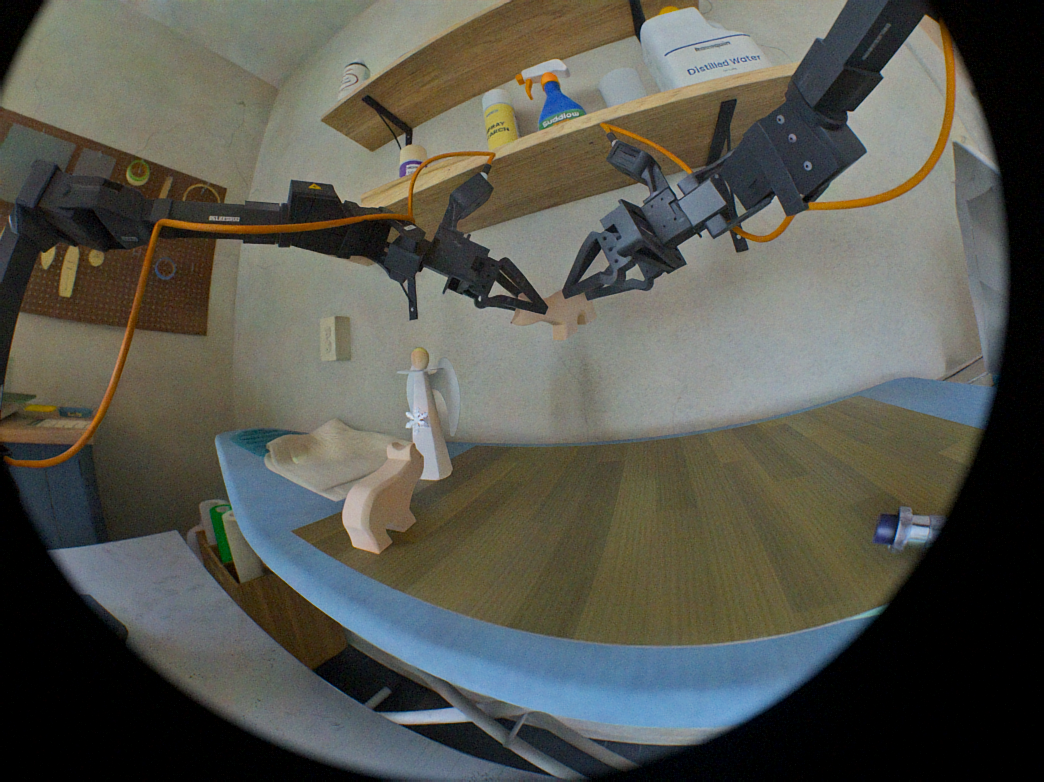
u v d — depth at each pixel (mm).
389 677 440
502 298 315
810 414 238
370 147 852
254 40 1227
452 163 475
